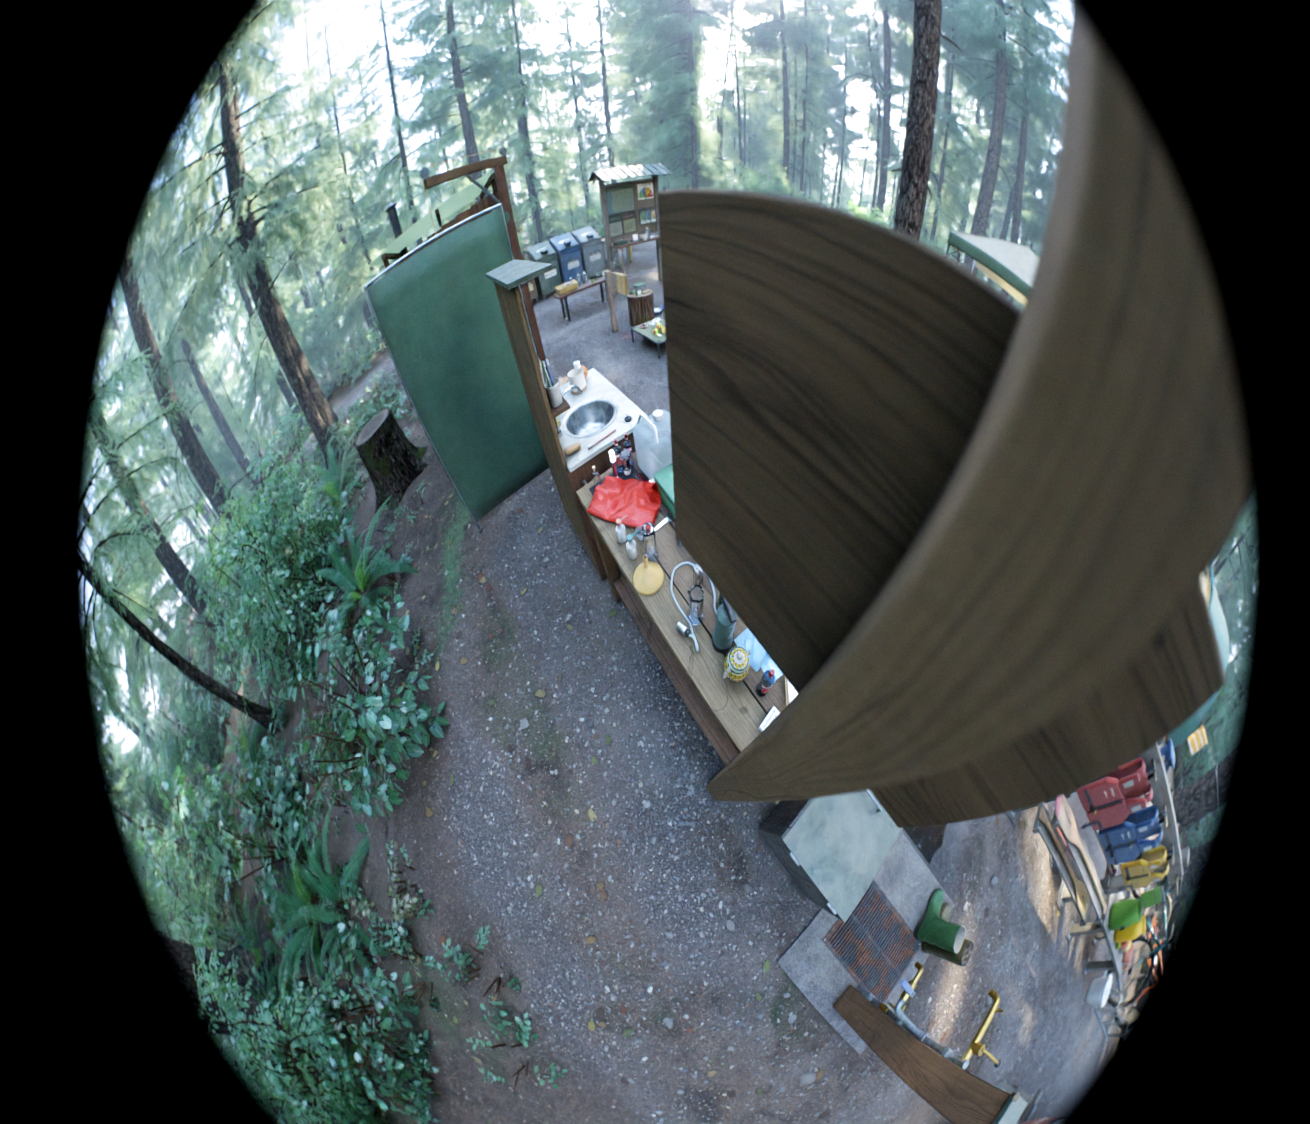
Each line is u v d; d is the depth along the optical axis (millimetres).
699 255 224
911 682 118
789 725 266
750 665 993
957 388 108
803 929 1007
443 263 1262
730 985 903
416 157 5453
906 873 1007
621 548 1278
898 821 279
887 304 123
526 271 910
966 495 71
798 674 385
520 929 1051
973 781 158
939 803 204
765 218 158
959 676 90
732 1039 725
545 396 1224
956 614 86
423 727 1491
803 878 951
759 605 405
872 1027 447
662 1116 451
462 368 1735
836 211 118
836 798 990
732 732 890
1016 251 1547
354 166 3823
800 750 266
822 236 134
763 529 329
